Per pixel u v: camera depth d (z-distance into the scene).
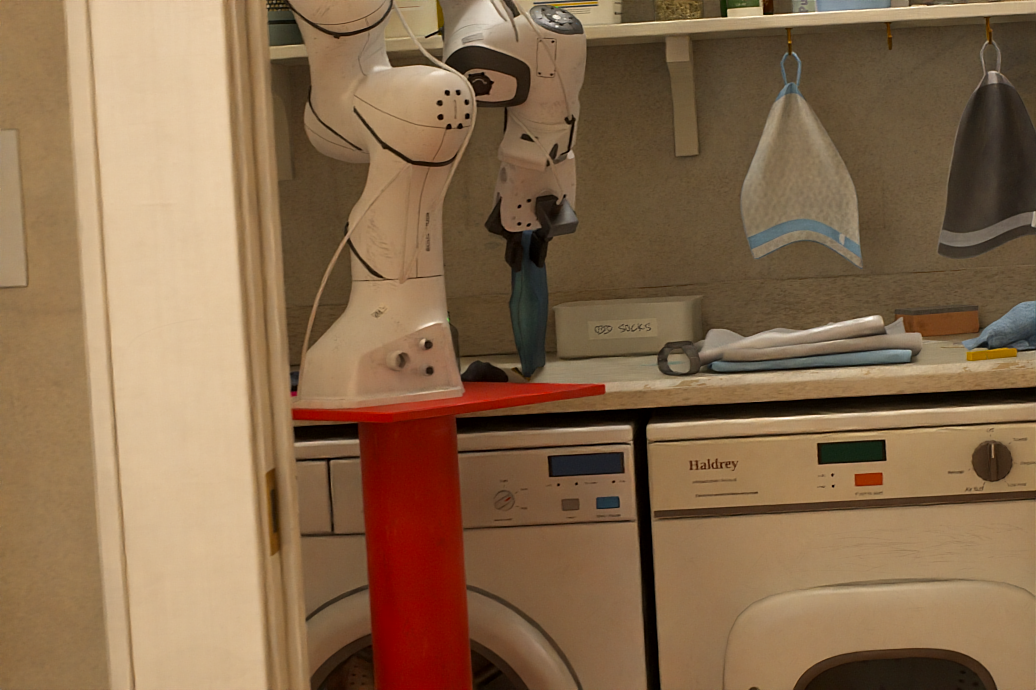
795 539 3.943
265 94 2.238
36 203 2.218
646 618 4.070
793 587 3.947
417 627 3.646
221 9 2.178
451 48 3.849
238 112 2.201
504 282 4.655
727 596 3.955
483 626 3.937
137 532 2.208
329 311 4.659
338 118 3.648
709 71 4.608
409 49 4.342
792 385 3.940
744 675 3.923
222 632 2.208
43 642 2.239
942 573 3.931
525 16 3.747
